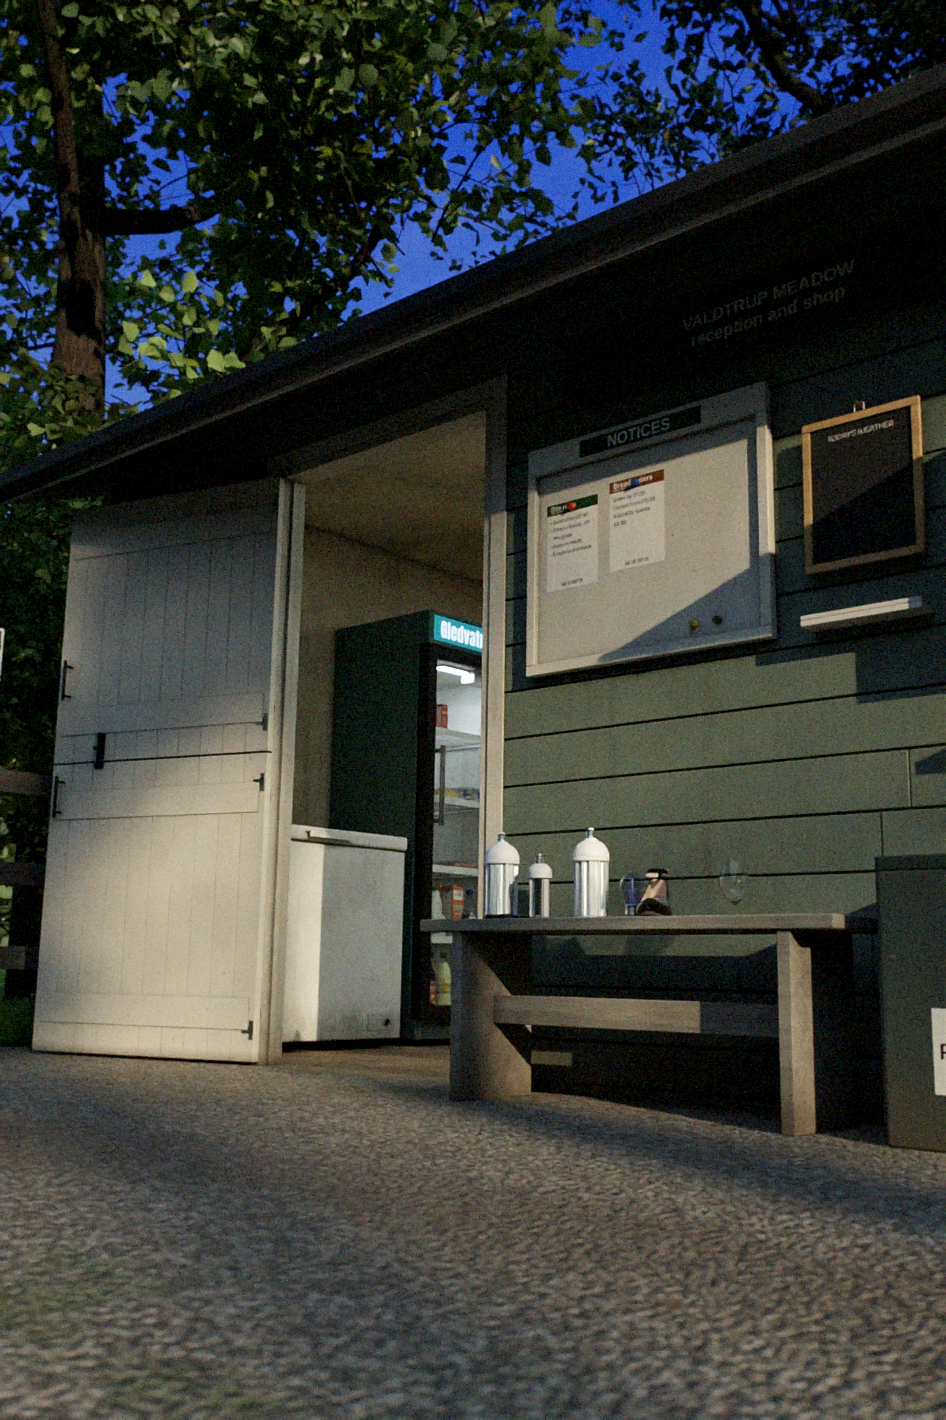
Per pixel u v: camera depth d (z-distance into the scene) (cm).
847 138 286.1
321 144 971.4
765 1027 294.4
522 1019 338.9
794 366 346.3
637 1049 346.3
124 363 1359.2
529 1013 337.7
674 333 370.2
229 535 481.1
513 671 394.1
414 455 537.8
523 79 874.2
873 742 316.3
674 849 348.2
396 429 443.0
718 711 345.9
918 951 260.5
